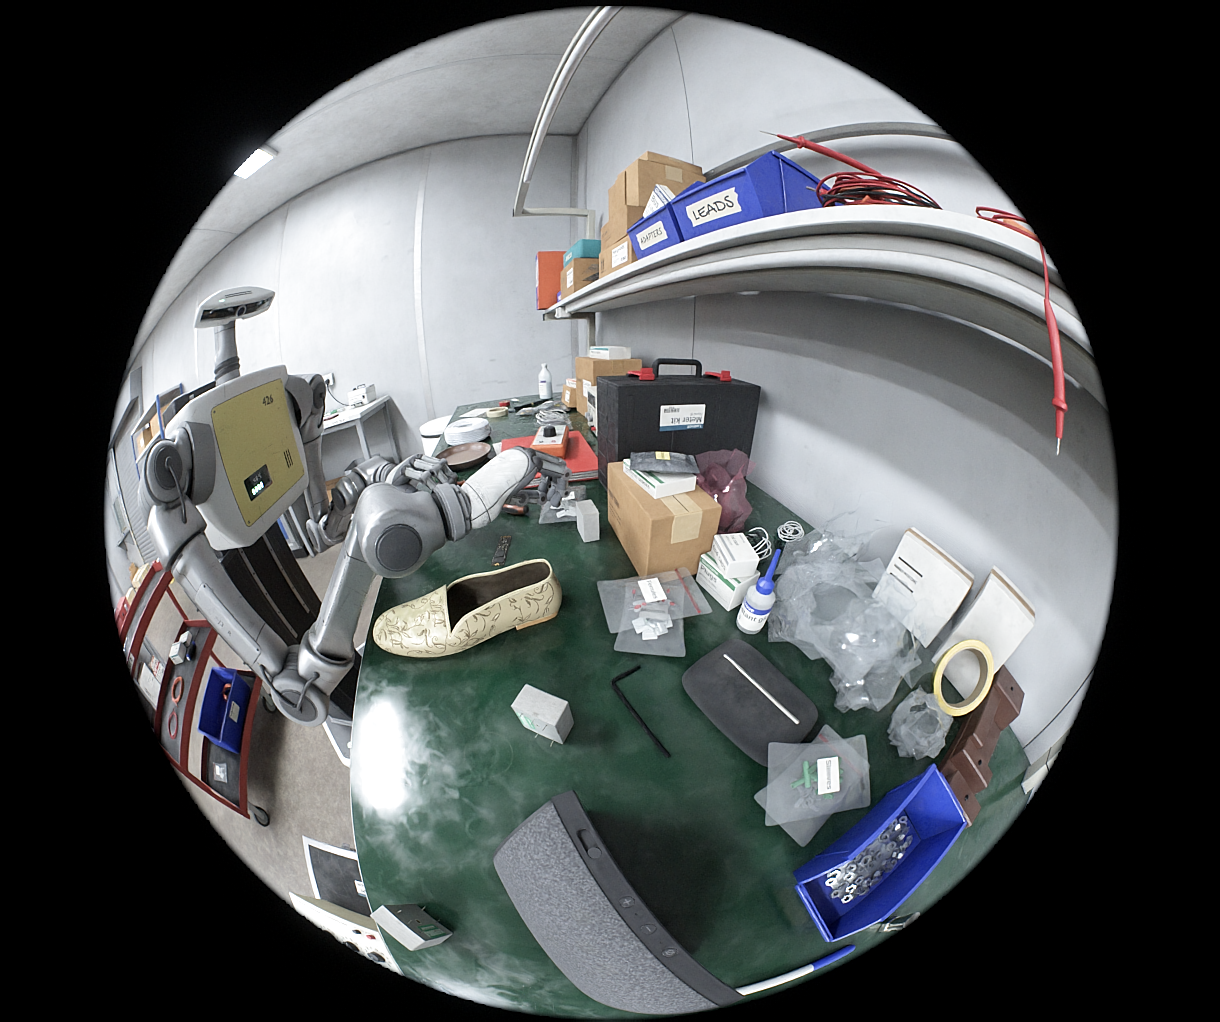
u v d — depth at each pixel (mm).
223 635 161
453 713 276
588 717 289
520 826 110
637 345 1266
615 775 233
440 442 1058
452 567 487
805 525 591
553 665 344
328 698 283
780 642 359
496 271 1698
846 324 410
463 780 212
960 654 219
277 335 1166
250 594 349
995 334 137
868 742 211
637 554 465
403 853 120
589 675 334
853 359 425
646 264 453
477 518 324
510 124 885
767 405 680
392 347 1699
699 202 273
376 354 1671
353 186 791
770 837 155
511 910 96
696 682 288
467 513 315
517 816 189
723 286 578
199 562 139
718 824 179
